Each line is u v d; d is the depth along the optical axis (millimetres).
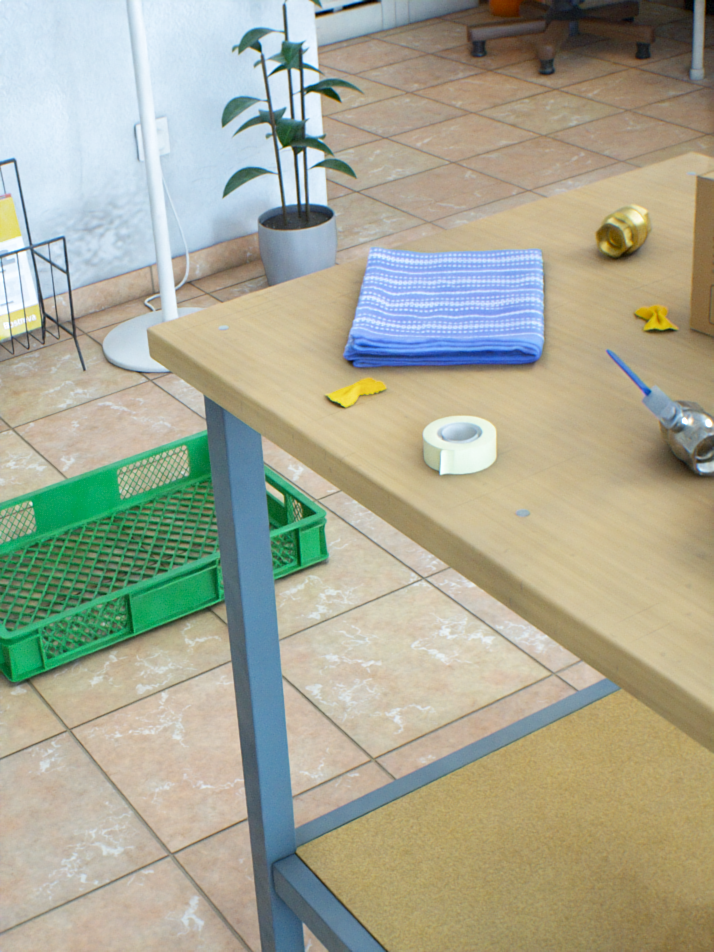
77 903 2064
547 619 1013
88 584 2731
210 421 1479
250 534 1522
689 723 912
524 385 1262
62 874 2115
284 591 2633
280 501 2784
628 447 1156
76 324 3723
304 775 2225
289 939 1791
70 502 2873
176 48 3599
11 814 2234
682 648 941
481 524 1091
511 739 1849
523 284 1406
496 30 5232
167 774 2266
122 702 2428
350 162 4494
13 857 2156
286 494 2743
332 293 1472
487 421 1176
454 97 4927
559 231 1537
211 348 1399
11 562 2814
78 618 2643
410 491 1142
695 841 1662
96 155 3615
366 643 2477
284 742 1658
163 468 3055
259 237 3659
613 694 1893
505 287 1406
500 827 1722
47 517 2863
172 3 3548
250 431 1471
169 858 2115
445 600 2550
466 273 1445
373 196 4226
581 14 5162
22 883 2109
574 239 1514
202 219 3817
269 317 1442
